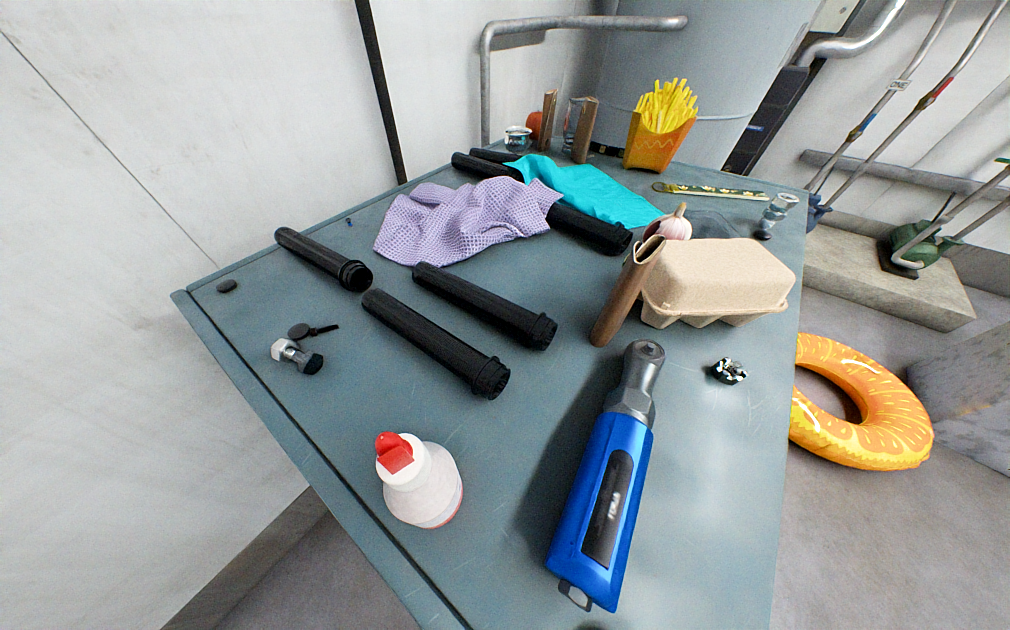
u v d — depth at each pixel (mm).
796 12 615
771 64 691
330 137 478
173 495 559
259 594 911
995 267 1685
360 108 492
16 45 242
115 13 272
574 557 152
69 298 337
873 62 1533
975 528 980
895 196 1769
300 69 404
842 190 1630
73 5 253
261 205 447
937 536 970
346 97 467
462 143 717
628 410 211
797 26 643
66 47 261
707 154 838
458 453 230
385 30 464
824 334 1561
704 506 203
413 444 135
